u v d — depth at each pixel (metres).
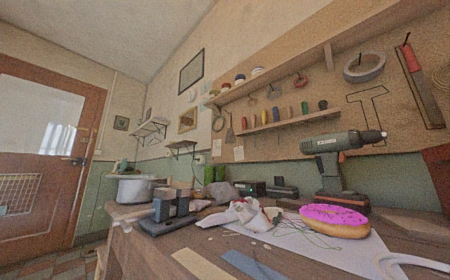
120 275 0.445
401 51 0.409
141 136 2.039
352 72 0.480
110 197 1.872
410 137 0.369
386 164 0.399
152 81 2.342
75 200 1.616
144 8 1.344
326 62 0.520
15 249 1.288
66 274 1.144
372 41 0.458
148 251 0.197
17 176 1.381
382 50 0.437
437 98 0.351
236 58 0.943
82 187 1.675
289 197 0.461
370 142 0.319
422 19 0.392
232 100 0.854
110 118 2.014
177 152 1.274
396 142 0.384
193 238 0.213
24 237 1.333
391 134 0.393
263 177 0.653
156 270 0.173
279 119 0.634
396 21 0.407
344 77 0.478
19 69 1.466
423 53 0.380
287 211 0.346
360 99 0.453
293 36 0.660
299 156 0.548
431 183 0.344
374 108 0.426
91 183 1.751
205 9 1.358
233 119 0.837
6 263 1.244
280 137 0.616
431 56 0.369
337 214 0.213
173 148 1.281
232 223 0.265
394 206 0.376
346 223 0.199
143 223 0.251
